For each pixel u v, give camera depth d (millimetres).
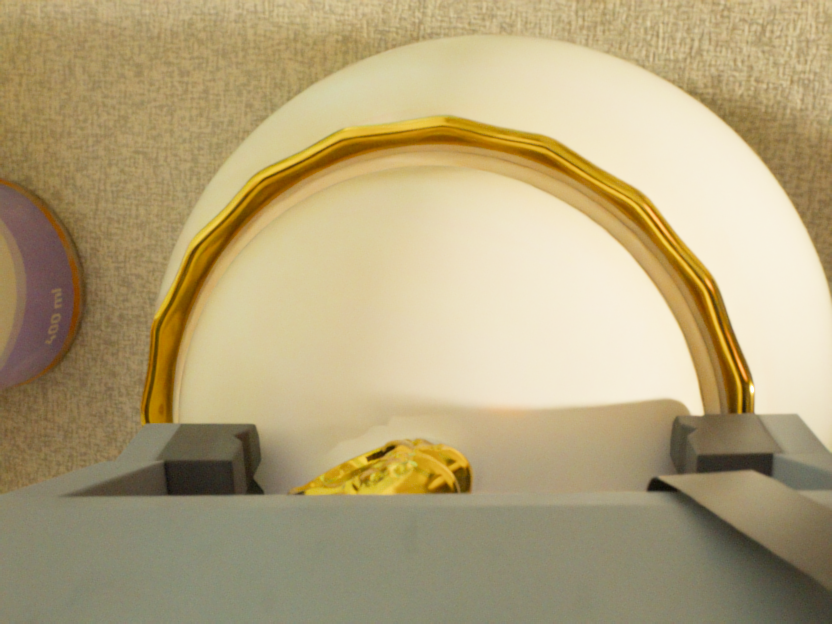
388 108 164
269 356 152
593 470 144
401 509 95
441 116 151
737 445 130
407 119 161
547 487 144
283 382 151
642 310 145
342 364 146
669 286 150
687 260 146
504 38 172
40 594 84
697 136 161
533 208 147
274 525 93
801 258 163
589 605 78
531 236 145
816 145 225
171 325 173
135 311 282
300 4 249
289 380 150
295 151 169
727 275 154
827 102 222
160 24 260
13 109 277
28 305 261
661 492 97
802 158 226
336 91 172
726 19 224
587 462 143
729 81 226
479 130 150
